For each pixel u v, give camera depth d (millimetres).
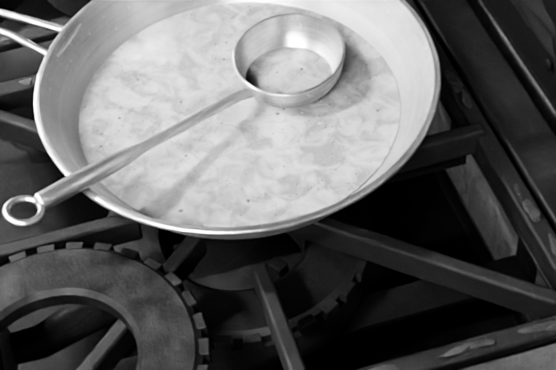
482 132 949
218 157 934
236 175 919
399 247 878
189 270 908
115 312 858
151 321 837
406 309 964
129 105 985
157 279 863
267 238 1193
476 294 866
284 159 925
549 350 814
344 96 965
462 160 1065
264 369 930
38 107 940
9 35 1006
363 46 1002
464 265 861
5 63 1079
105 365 847
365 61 990
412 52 958
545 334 822
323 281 923
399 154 879
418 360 818
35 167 1295
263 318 905
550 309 837
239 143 942
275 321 846
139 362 817
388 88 965
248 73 995
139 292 857
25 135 1014
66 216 1242
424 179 1223
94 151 953
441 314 1110
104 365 846
